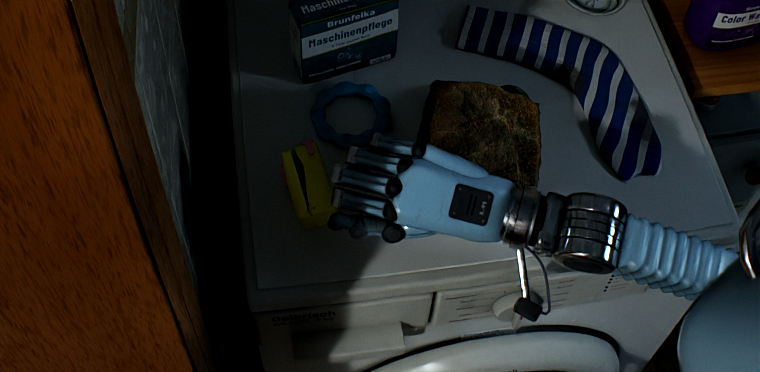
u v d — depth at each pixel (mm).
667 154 1129
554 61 1204
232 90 1164
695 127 1158
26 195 449
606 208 886
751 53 1312
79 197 458
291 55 1184
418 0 1272
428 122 1018
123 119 441
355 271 1011
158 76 850
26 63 374
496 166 1006
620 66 1208
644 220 900
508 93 1052
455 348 1152
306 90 1165
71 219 473
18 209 458
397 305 1037
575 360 1190
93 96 399
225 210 1717
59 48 371
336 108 1150
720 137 1421
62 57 375
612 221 884
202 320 714
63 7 353
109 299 550
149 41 803
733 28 1268
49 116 404
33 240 484
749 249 386
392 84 1178
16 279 516
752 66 1296
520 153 1019
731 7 1231
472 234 899
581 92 1176
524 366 1161
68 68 381
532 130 1033
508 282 1046
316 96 1160
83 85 392
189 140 1115
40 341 587
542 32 1233
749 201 1583
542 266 918
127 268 522
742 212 1614
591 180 1100
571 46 1221
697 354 384
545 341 1168
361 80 1180
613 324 1225
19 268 506
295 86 1168
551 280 1054
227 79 1603
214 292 1225
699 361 383
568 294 1096
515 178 1003
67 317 563
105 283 533
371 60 1187
